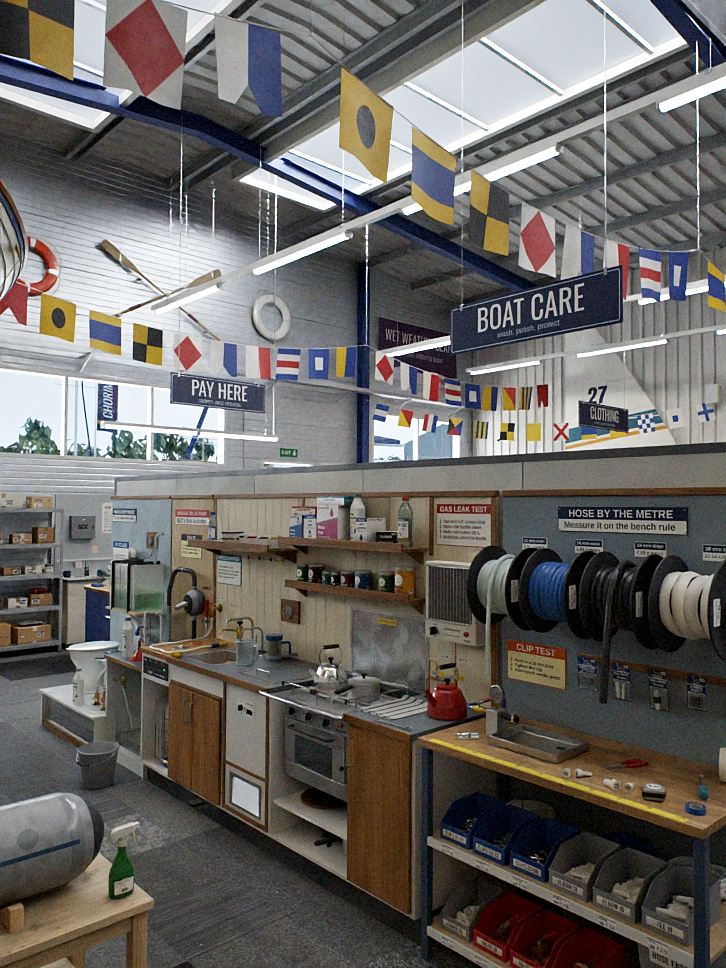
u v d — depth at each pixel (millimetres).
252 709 3987
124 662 5194
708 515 2772
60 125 9299
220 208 11510
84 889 2505
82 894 2473
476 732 3109
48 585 9648
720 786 2534
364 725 3290
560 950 2679
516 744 2870
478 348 5428
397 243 12593
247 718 4027
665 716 2875
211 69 8189
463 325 5539
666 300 12492
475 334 5452
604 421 10890
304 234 12517
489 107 8501
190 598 5396
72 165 9968
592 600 2796
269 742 3872
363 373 13255
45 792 4763
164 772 4721
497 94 8232
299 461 12449
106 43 3031
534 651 3319
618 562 2958
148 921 3294
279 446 12182
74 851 2423
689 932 2287
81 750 4946
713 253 11911
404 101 8385
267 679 4055
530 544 3349
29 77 7664
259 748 3937
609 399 13107
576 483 3234
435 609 3634
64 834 2418
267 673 4200
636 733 2960
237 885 3611
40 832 2381
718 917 2430
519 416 14656
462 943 2904
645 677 2938
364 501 4185
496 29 6949
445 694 3320
